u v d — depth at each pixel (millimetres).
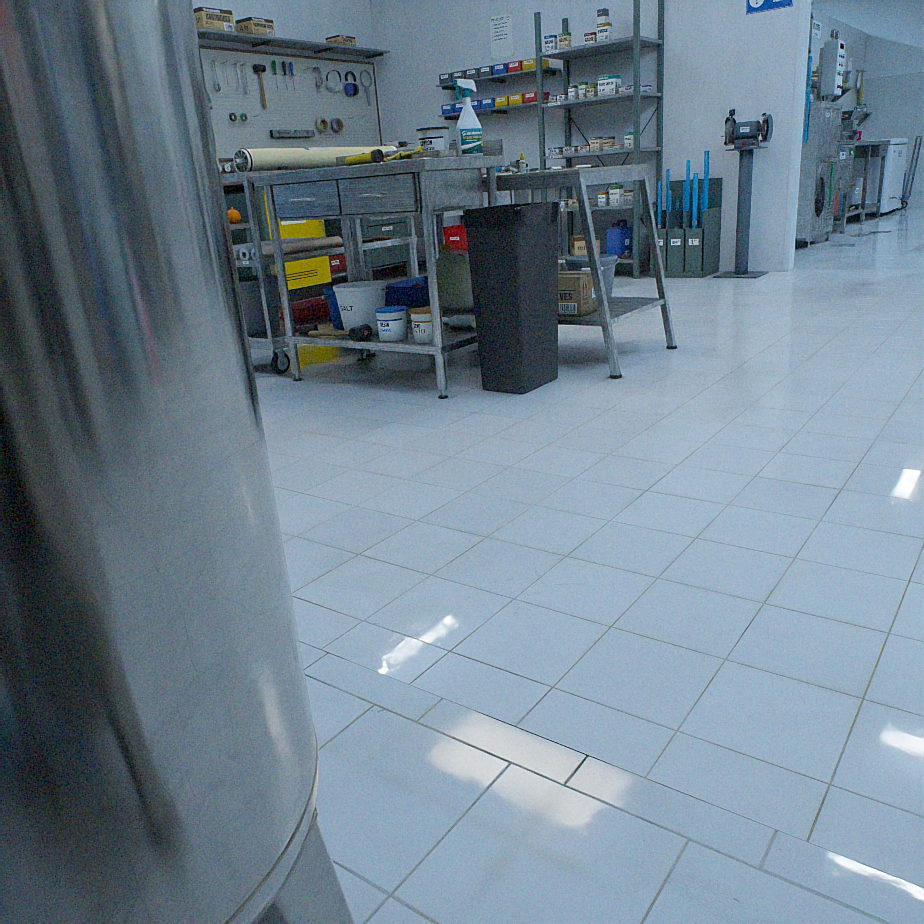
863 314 3936
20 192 300
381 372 3488
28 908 359
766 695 1201
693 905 699
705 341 3608
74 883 369
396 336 3077
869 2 10180
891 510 1782
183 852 410
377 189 2824
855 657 1275
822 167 6746
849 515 1773
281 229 5703
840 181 7306
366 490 2138
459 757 900
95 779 365
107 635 357
